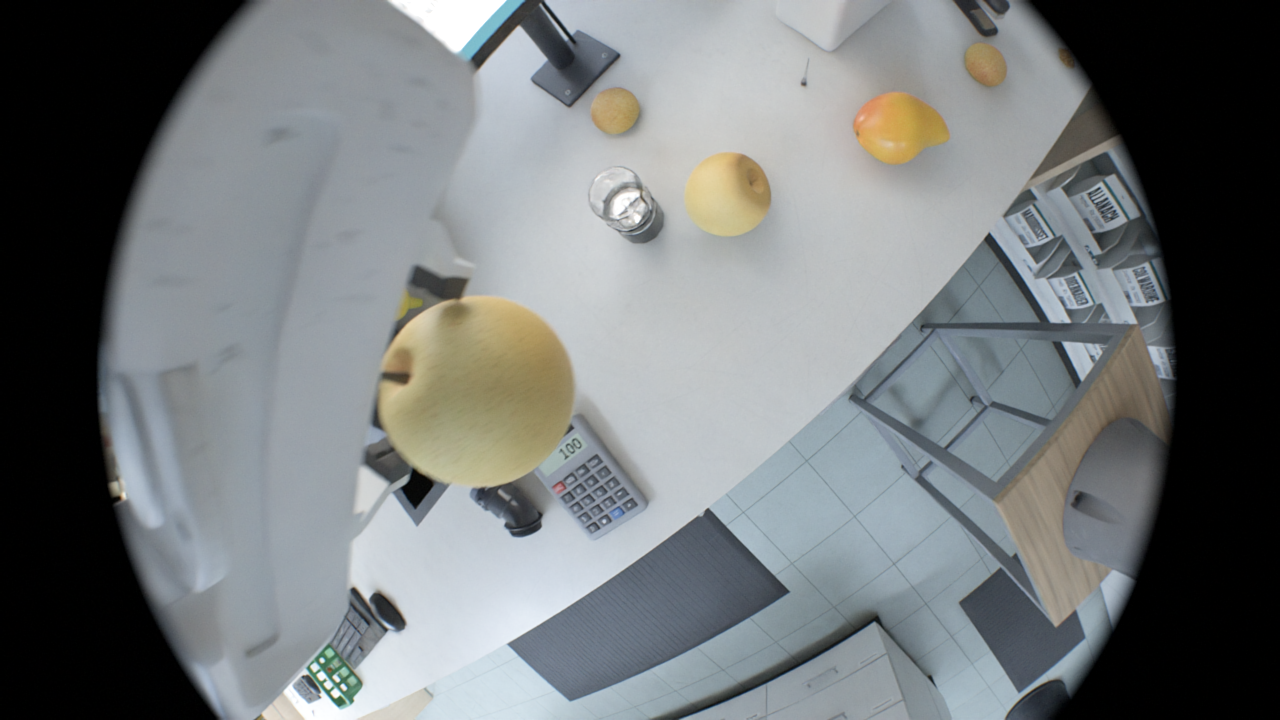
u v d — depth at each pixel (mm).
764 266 389
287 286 54
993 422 1052
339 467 87
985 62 248
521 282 467
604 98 375
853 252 361
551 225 447
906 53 302
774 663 1381
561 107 425
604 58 394
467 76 68
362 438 95
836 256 366
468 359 121
